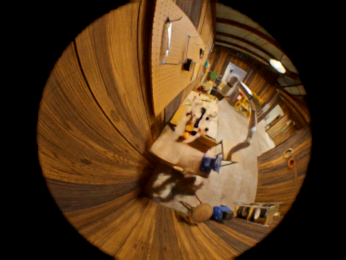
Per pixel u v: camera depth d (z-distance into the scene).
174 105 0.789
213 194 1.114
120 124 0.230
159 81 0.289
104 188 0.194
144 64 0.181
